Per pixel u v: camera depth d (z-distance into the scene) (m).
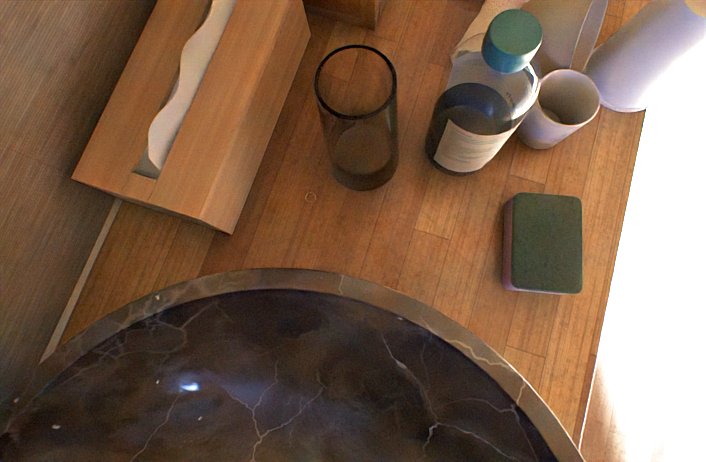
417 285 0.369
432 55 0.417
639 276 1.113
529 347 0.356
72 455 0.254
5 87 0.260
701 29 0.298
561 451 0.211
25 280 0.318
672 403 1.045
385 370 0.277
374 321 0.247
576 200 0.349
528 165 0.390
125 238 0.384
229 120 0.326
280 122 0.405
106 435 0.265
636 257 1.123
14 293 0.312
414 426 0.287
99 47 0.319
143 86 0.334
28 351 0.342
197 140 0.323
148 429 0.280
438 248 0.376
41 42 0.274
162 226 0.386
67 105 0.307
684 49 0.318
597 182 0.385
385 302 0.229
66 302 0.367
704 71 1.234
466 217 0.381
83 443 0.257
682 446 1.024
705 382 1.054
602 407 1.046
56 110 0.300
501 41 0.226
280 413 0.310
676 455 1.020
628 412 1.043
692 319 1.087
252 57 0.338
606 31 0.418
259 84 0.342
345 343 0.273
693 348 1.071
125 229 0.386
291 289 0.235
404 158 0.395
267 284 0.233
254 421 0.309
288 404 0.308
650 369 1.063
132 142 0.324
